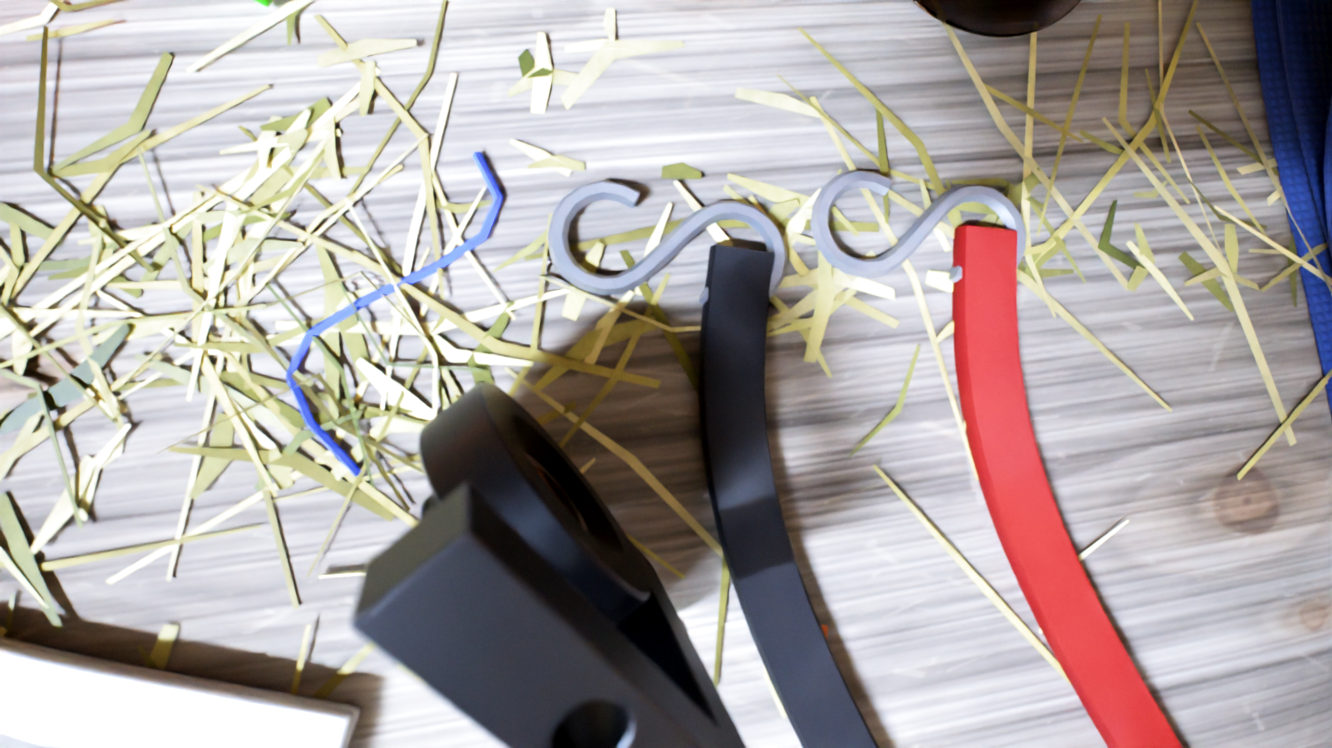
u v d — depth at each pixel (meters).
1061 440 0.183
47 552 0.151
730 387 0.166
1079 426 0.184
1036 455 0.174
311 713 0.145
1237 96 0.201
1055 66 0.194
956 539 0.176
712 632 0.166
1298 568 0.187
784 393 0.175
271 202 0.162
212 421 0.158
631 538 0.166
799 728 0.160
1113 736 0.169
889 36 0.189
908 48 0.189
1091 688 0.169
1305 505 0.190
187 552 0.154
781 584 0.163
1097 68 0.196
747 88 0.182
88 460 0.153
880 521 0.174
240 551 0.156
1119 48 0.197
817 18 0.187
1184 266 0.193
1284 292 0.196
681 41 0.180
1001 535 0.174
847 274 0.179
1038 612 0.172
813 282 0.177
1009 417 0.174
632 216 0.175
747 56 0.183
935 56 0.190
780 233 0.175
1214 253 0.193
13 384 0.153
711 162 0.179
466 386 0.165
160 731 0.140
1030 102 0.191
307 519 0.158
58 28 0.162
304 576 0.157
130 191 0.161
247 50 0.167
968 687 0.173
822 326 0.177
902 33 0.189
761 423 0.166
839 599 0.171
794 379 0.175
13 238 0.156
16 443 0.151
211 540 0.155
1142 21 0.199
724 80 0.181
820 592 0.171
